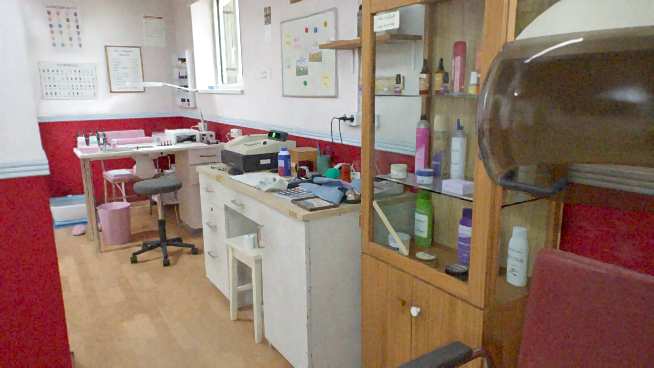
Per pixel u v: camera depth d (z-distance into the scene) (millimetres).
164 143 3858
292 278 1913
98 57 4597
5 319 1769
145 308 2695
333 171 2250
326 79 2561
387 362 1814
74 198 4549
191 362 2161
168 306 2712
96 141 3653
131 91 4786
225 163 2812
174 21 4888
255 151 2625
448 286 1483
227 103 3910
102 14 4554
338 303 1916
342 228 1859
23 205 1733
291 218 1852
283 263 1969
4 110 1655
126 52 4710
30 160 1712
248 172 2614
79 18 4462
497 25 1216
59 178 4606
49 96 4441
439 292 1520
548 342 1052
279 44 3000
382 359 1840
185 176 3959
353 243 1902
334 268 1873
